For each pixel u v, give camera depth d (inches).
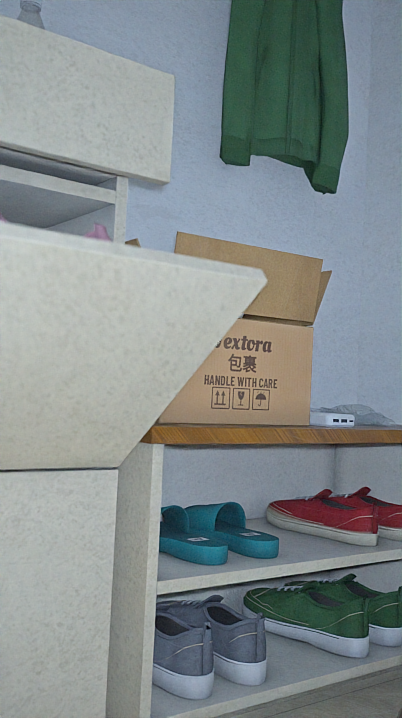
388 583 61.51
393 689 50.34
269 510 58.72
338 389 68.66
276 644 52.68
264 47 59.63
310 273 48.61
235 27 57.10
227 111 56.80
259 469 61.91
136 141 35.01
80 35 53.00
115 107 34.34
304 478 65.00
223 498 59.63
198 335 31.20
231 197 61.18
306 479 65.14
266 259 46.42
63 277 25.61
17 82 31.51
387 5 70.14
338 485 66.68
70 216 42.60
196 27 59.12
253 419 46.61
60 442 34.47
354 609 50.97
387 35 69.91
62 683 36.50
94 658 37.56
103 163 33.96
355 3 70.23
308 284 48.68
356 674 49.08
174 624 47.17
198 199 59.18
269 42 59.90
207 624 42.98
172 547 45.82
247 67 57.48
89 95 33.54
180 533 48.59
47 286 25.71
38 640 35.76
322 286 50.69
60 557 36.46
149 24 56.48
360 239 70.53
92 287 26.53
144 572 39.56
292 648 52.01
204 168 59.54
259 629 45.32
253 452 61.53
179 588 40.64
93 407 32.98
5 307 25.85
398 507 55.02
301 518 55.83
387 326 67.70
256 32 58.02
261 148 59.68
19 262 24.34
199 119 59.26
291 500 58.10
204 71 59.58
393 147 68.46
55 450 34.90
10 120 31.32
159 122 35.79
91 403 32.67
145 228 56.20
